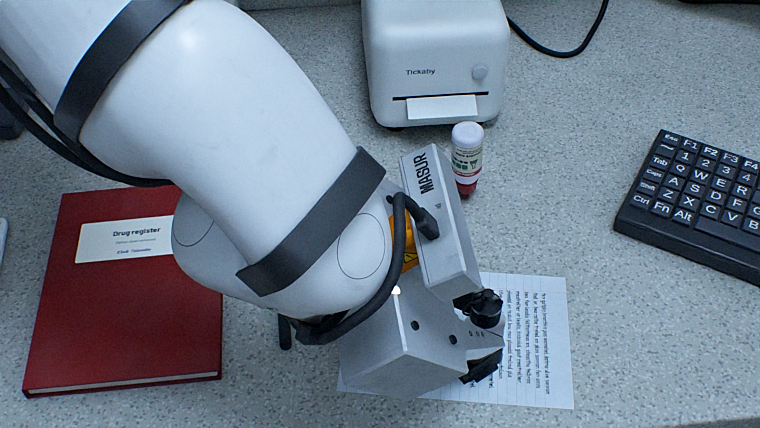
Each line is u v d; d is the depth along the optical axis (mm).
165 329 615
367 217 370
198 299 635
